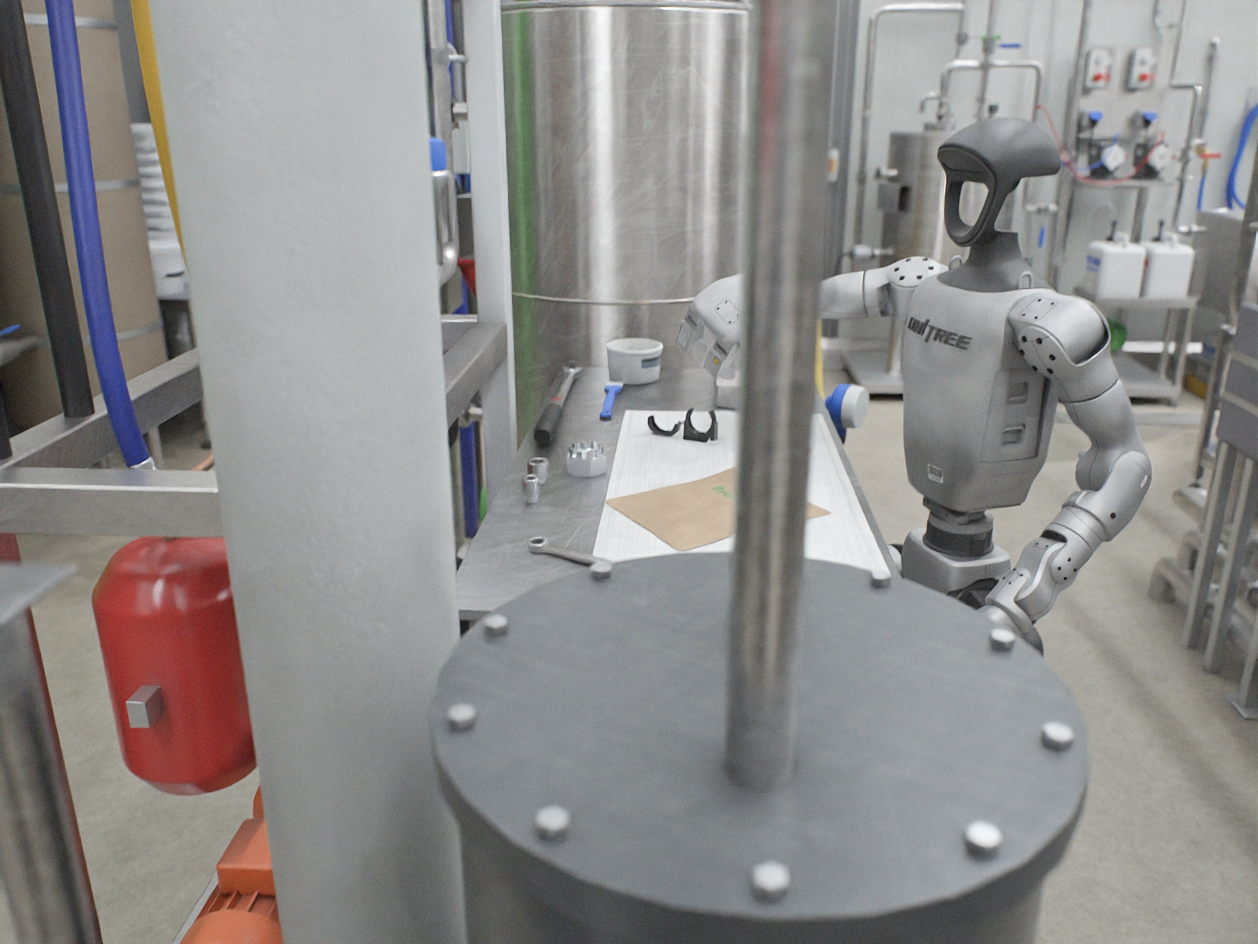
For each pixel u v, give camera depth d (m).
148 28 1.212
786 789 0.494
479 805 0.482
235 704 1.099
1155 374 4.988
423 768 0.751
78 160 0.997
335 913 0.763
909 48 5.020
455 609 0.764
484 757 0.518
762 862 0.446
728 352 1.296
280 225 0.596
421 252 0.657
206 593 1.053
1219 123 5.057
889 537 3.353
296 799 0.736
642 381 1.689
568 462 1.283
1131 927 1.763
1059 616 2.835
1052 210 4.768
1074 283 5.350
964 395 1.257
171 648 1.043
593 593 0.692
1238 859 1.922
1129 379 4.896
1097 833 1.990
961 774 0.505
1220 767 2.189
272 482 0.651
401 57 0.612
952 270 1.323
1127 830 1.998
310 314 0.616
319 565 0.668
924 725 0.545
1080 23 4.516
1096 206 5.217
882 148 5.180
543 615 0.662
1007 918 0.484
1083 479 1.233
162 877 1.873
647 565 0.734
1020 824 0.470
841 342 5.494
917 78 5.063
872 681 0.587
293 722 0.712
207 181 0.596
